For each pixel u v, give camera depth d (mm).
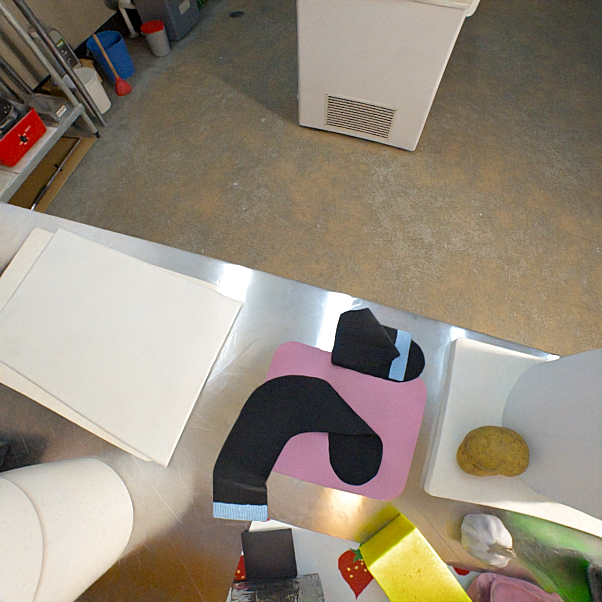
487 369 386
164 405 384
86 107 1870
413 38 1123
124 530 310
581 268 1457
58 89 1868
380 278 1442
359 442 369
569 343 1306
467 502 340
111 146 1820
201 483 356
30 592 193
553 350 1296
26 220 511
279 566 311
